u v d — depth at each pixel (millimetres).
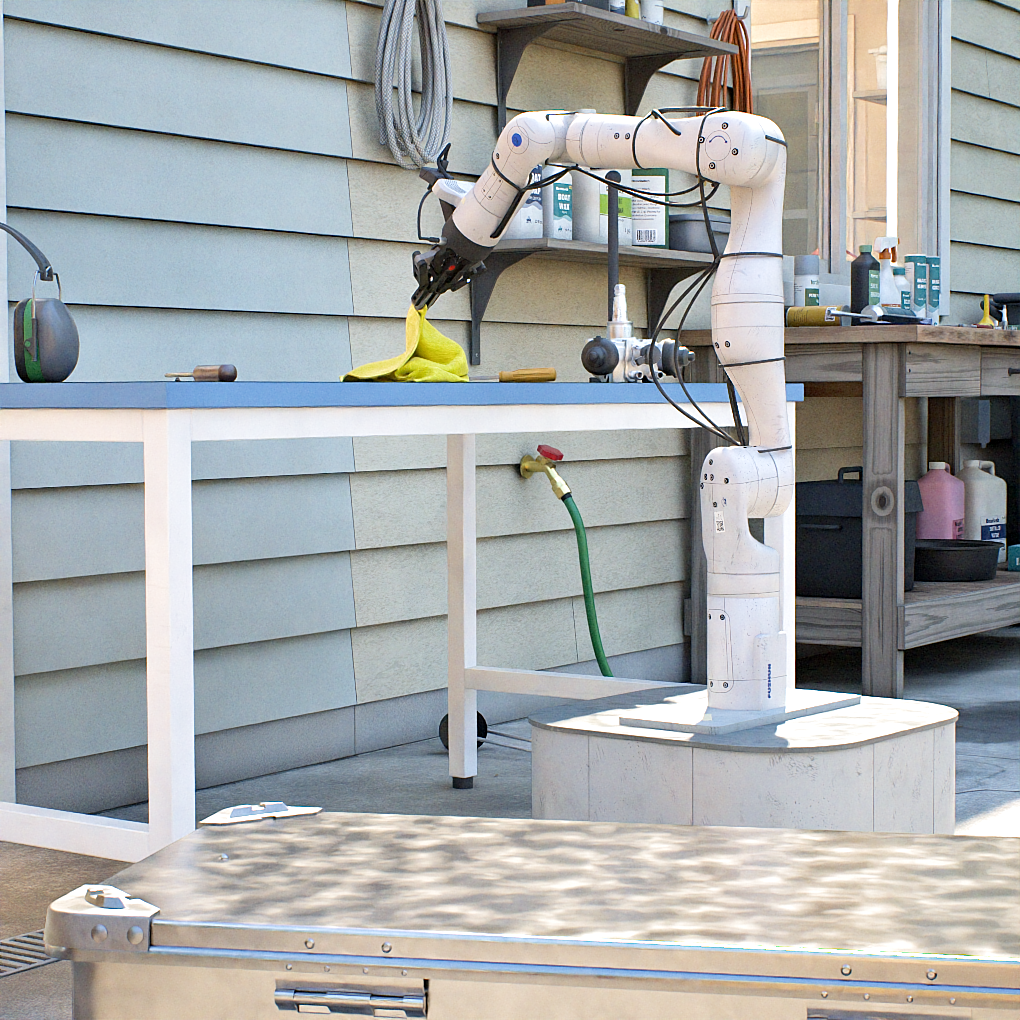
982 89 6889
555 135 2974
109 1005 1548
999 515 6340
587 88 5020
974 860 1707
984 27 6901
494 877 1655
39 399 2550
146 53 3854
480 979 1475
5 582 3577
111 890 1605
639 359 3240
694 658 5408
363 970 1491
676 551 5404
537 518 4886
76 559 3730
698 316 5456
